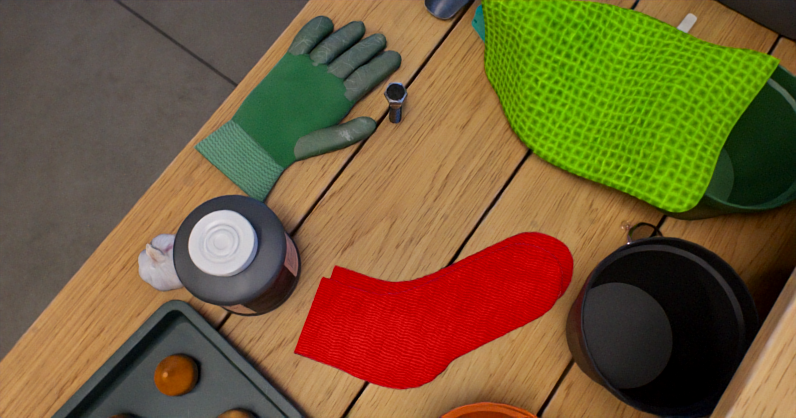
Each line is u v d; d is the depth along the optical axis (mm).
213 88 1659
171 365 578
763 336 364
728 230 657
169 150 1616
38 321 627
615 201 664
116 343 623
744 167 652
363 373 615
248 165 650
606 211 661
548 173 670
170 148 1618
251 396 609
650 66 587
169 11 1711
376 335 621
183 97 1652
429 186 665
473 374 619
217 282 535
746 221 660
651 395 573
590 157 606
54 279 1534
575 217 659
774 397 347
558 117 619
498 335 624
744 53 568
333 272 639
